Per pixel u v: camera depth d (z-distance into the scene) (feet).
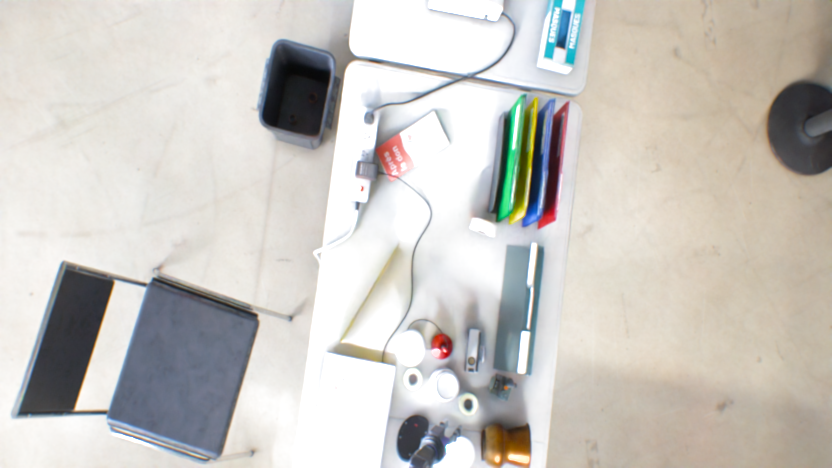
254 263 10.928
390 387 8.468
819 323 11.435
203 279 10.864
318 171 11.081
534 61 8.906
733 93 11.589
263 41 11.155
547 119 8.129
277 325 10.890
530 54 8.908
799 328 11.410
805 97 11.574
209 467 10.697
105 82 10.960
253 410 10.788
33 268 10.721
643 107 11.481
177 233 10.883
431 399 8.558
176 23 11.086
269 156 11.047
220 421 9.279
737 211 11.469
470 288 8.673
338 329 8.539
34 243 10.745
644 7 11.587
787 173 11.560
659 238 11.361
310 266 10.979
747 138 11.556
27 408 8.019
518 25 8.922
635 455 11.116
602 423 11.115
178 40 11.071
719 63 11.606
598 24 11.521
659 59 11.548
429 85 8.801
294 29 11.199
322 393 8.413
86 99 10.926
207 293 9.461
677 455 11.158
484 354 8.471
